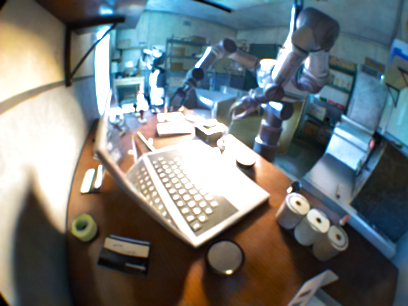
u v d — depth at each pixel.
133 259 0.170
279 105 0.570
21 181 0.075
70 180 0.276
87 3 0.117
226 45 0.522
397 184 0.184
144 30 2.462
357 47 1.358
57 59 0.182
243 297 0.145
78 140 0.399
